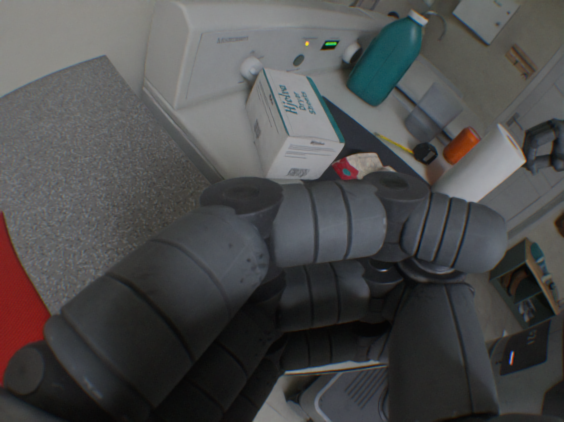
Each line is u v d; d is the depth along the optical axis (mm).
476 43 1593
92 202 300
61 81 369
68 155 314
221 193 92
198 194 372
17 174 261
